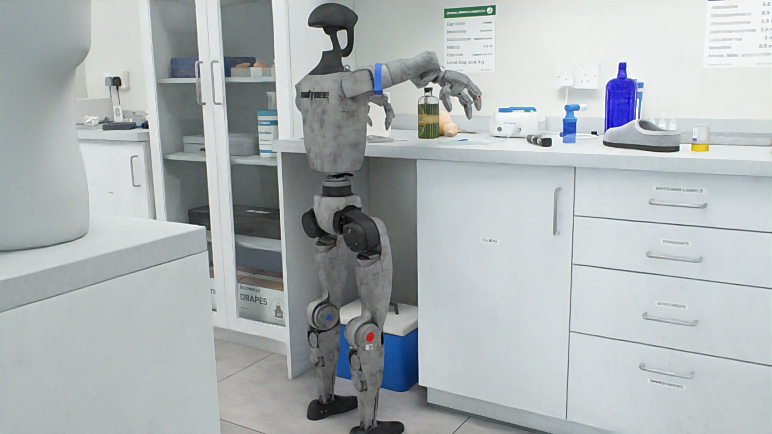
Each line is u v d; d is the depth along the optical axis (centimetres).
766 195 169.3
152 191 303.8
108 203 316.2
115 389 92.9
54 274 83.8
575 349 201.9
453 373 225.0
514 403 215.4
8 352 79.7
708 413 185.6
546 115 252.5
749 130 217.8
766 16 211.5
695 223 178.8
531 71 252.5
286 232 252.6
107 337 91.1
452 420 229.6
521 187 201.6
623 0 232.0
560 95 248.6
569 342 203.6
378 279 206.0
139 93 362.5
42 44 84.4
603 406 200.5
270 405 242.5
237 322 290.0
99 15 367.8
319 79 199.3
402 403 242.1
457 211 213.8
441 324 224.1
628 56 234.4
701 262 179.8
